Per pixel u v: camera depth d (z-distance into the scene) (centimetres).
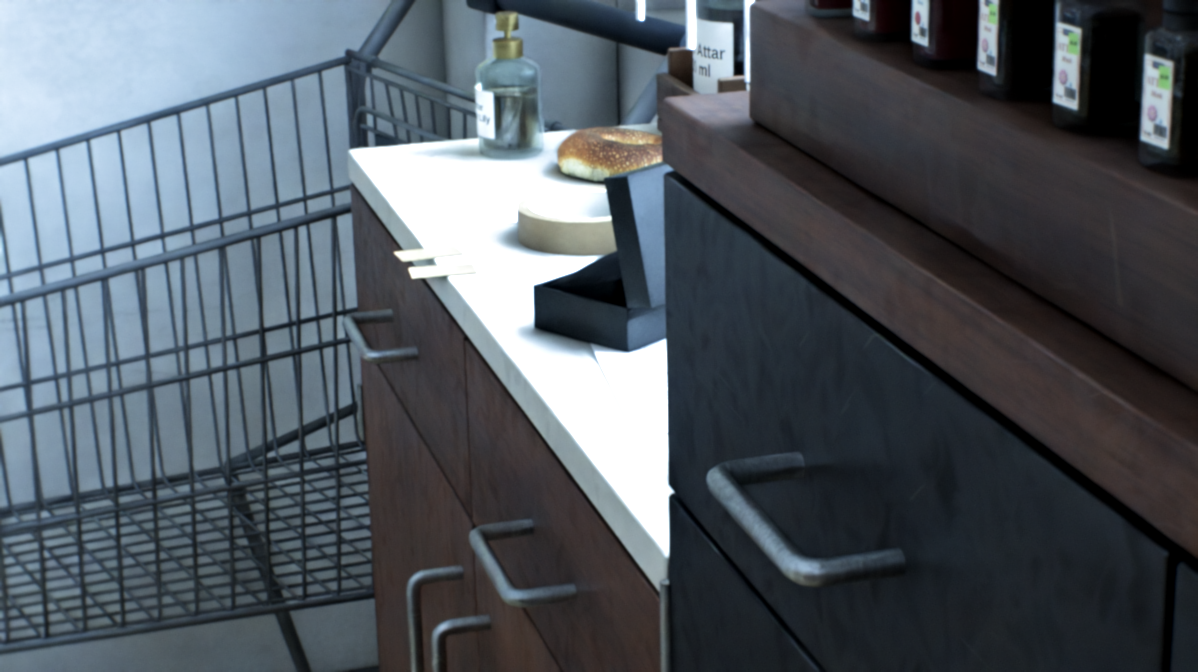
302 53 257.9
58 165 221.1
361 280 185.3
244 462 237.7
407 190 171.3
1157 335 61.7
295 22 256.6
